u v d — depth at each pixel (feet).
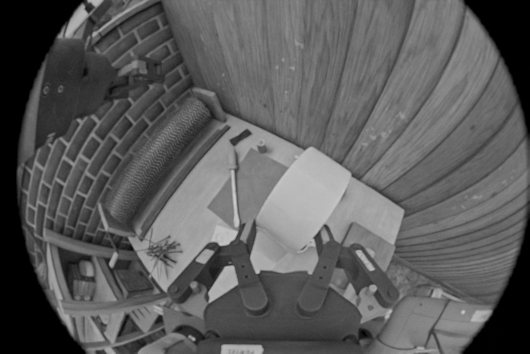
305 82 1.232
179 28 1.238
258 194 1.848
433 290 2.144
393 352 0.356
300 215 0.411
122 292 1.332
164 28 1.204
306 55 0.994
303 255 1.536
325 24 0.699
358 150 1.510
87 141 1.072
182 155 2.168
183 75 2.042
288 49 1.037
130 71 0.319
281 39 0.975
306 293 0.207
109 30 0.501
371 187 1.845
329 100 1.270
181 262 1.531
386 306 0.172
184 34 1.328
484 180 0.483
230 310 0.196
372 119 1.114
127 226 1.600
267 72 1.390
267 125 2.198
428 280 2.839
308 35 0.832
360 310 0.189
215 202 1.833
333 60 0.924
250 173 1.968
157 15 0.950
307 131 1.791
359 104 1.104
